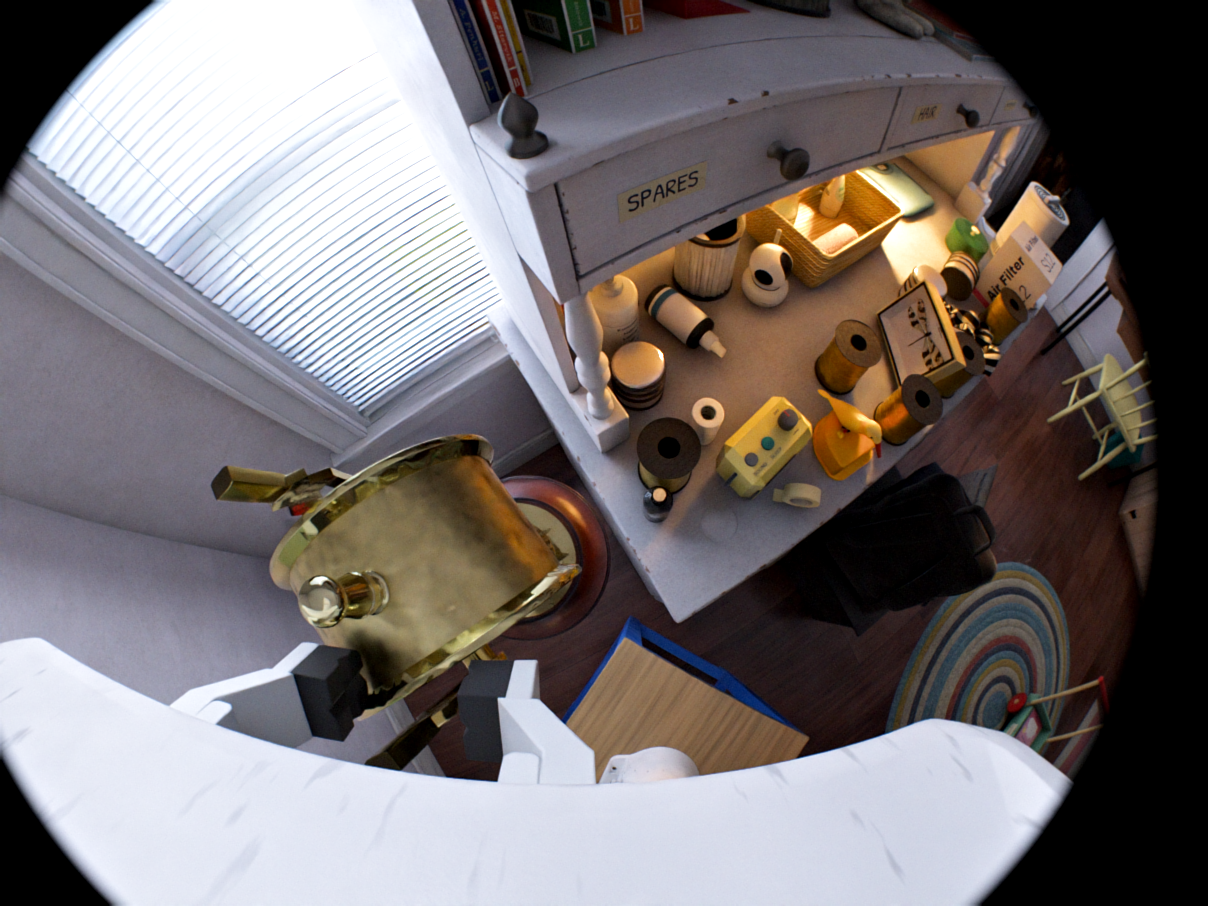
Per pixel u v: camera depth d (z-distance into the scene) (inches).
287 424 32.21
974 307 23.39
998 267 19.53
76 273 12.22
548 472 64.67
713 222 12.14
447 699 3.87
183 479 30.60
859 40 8.03
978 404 52.59
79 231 10.81
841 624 42.66
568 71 8.84
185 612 33.07
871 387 24.05
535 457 65.64
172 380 22.80
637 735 25.80
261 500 3.59
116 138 9.42
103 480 24.20
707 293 27.22
